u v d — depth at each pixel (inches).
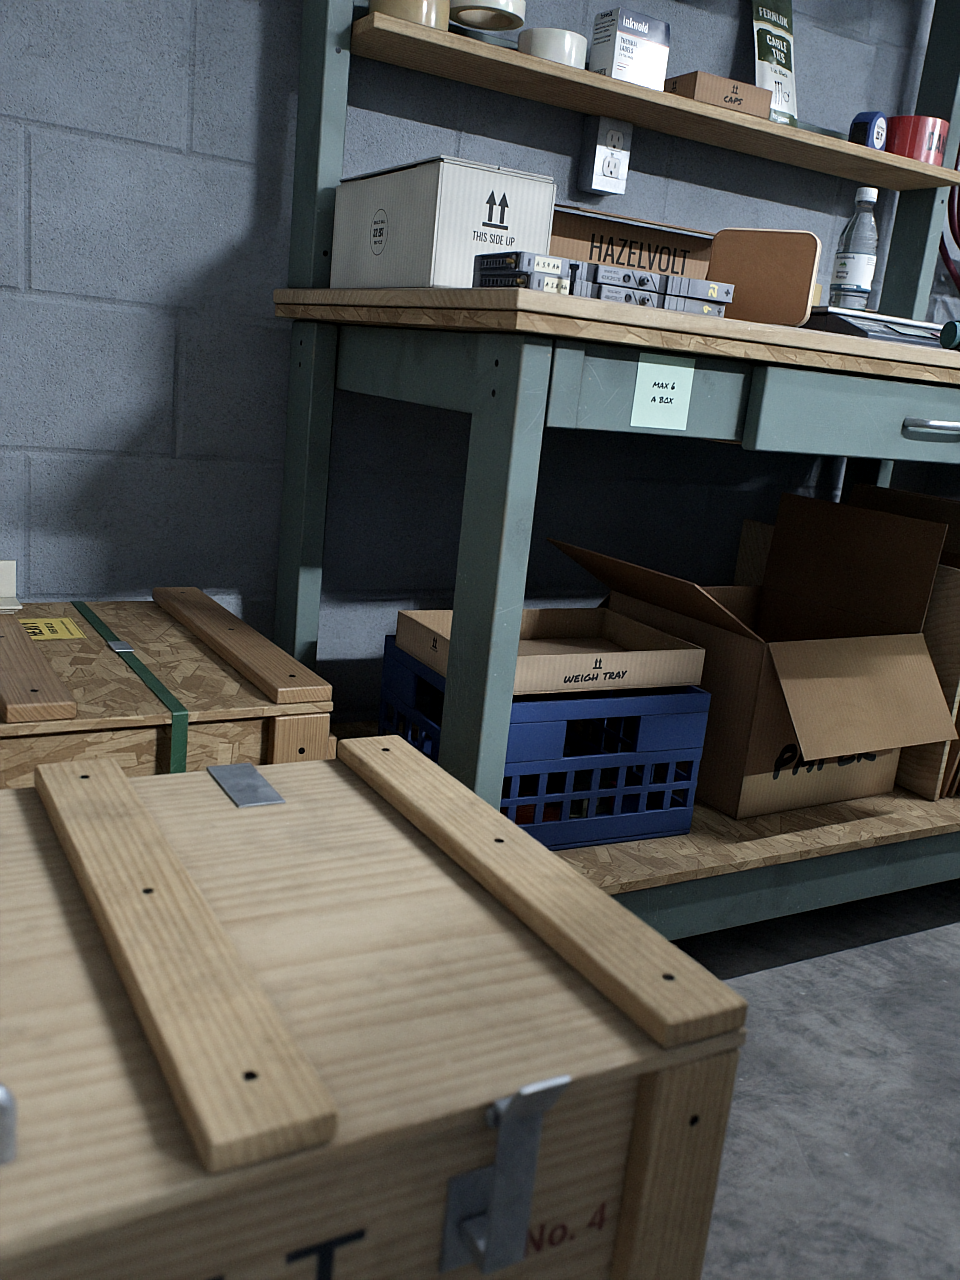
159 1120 21.42
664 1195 26.56
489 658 46.38
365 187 55.40
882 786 69.11
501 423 44.79
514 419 44.07
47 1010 24.44
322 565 64.83
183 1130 21.22
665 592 62.16
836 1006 59.75
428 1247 24.22
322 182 59.09
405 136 65.61
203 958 25.68
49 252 57.82
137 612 59.21
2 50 54.60
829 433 51.73
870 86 82.01
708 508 84.71
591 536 79.83
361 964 27.54
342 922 29.45
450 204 48.98
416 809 35.63
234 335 63.60
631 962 27.50
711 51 74.51
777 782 63.67
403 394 55.43
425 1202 23.84
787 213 81.19
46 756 42.86
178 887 28.83
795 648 61.21
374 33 57.08
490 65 60.74
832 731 60.37
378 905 30.56
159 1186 19.79
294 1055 22.54
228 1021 23.43
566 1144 25.55
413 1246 24.00
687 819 59.66
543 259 44.17
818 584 73.86
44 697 42.16
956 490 98.43
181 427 63.45
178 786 37.13
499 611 45.93
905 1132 50.06
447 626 62.13
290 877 31.63
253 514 66.84
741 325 46.91
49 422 59.89
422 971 27.52
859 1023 58.37
